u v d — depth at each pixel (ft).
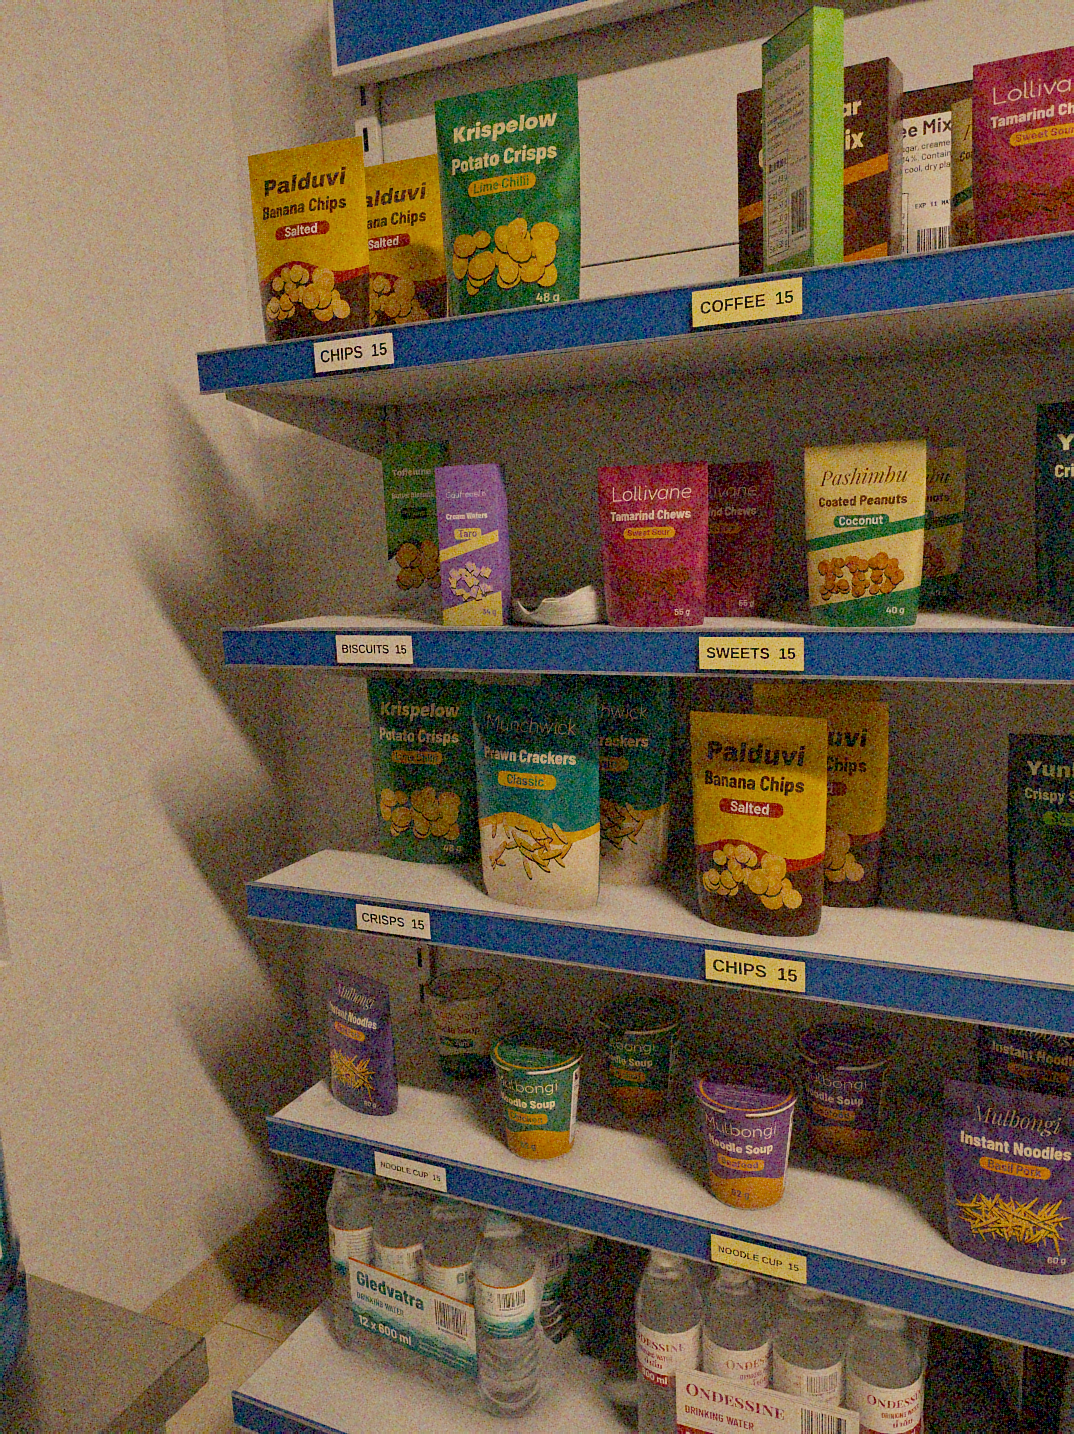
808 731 3.189
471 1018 4.268
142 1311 4.655
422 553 4.303
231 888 5.040
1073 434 2.789
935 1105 4.009
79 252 4.178
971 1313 3.075
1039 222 2.683
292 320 3.626
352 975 4.162
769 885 3.249
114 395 4.349
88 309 4.224
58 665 4.163
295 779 5.340
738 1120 3.330
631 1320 4.283
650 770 3.718
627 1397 3.911
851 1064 3.614
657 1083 3.994
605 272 4.077
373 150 4.363
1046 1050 3.611
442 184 3.371
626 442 4.153
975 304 2.649
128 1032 4.532
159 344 4.544
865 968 3.038
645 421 4.108
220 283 4.839
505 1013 4.829
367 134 4.361
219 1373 4.749
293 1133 4.076
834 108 2.814
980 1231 3.166
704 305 2.907
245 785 5.098
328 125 4.666
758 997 4.303
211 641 4.870
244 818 5.100
